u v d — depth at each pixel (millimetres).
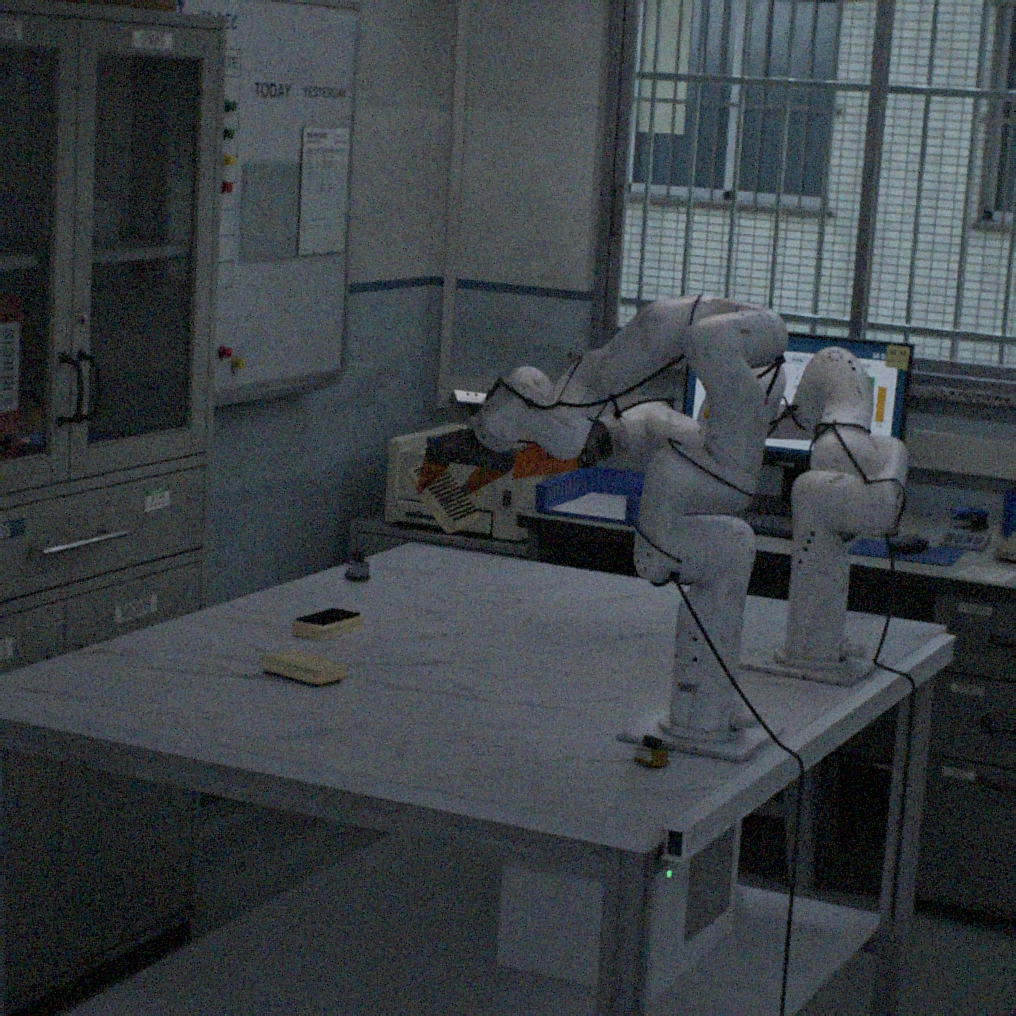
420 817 3024
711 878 3969
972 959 4695
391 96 5722
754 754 3243
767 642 3916
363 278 5716
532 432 3423
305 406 5544
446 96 5940
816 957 4011
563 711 3408
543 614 4026
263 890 4850
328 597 4059
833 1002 4428
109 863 4244
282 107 5243
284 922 4027
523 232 5897
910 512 5546
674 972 3860
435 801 2997
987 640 4779
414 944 3961
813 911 4238
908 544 4957
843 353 3899
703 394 5452
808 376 3908
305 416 5550
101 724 3218
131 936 4343
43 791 4028
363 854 4403
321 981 3776
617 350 3286
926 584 4795
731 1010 3756
